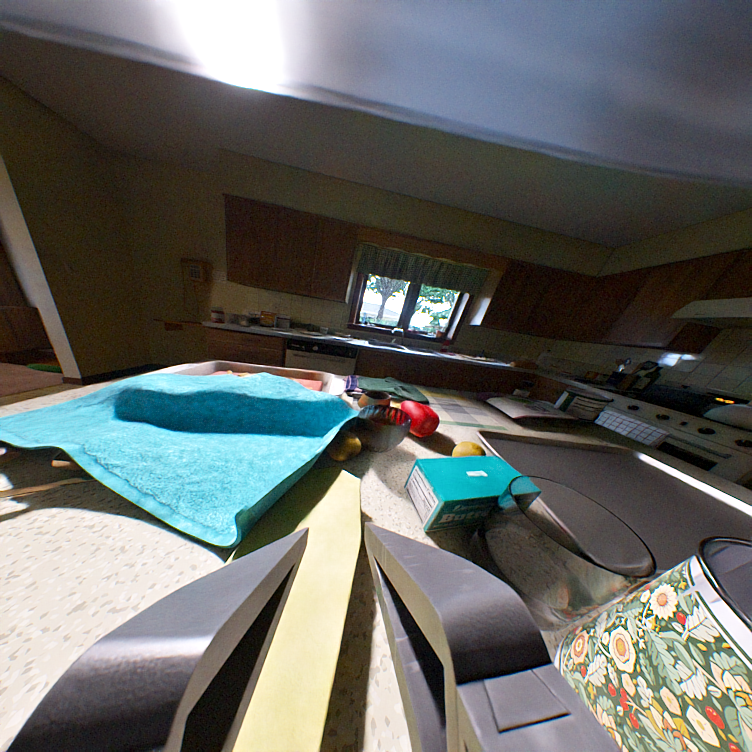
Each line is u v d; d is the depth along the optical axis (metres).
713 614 0.079
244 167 1.435
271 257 1.706
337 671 0.118
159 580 0.143
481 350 2.511
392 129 1.059
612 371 1.909
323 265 1.755
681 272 1.409
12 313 1.876
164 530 0.173
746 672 0.068
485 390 2.084
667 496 0.331
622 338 1.642
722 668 0.072
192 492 0.201
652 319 1.496
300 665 0.103
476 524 0.223
